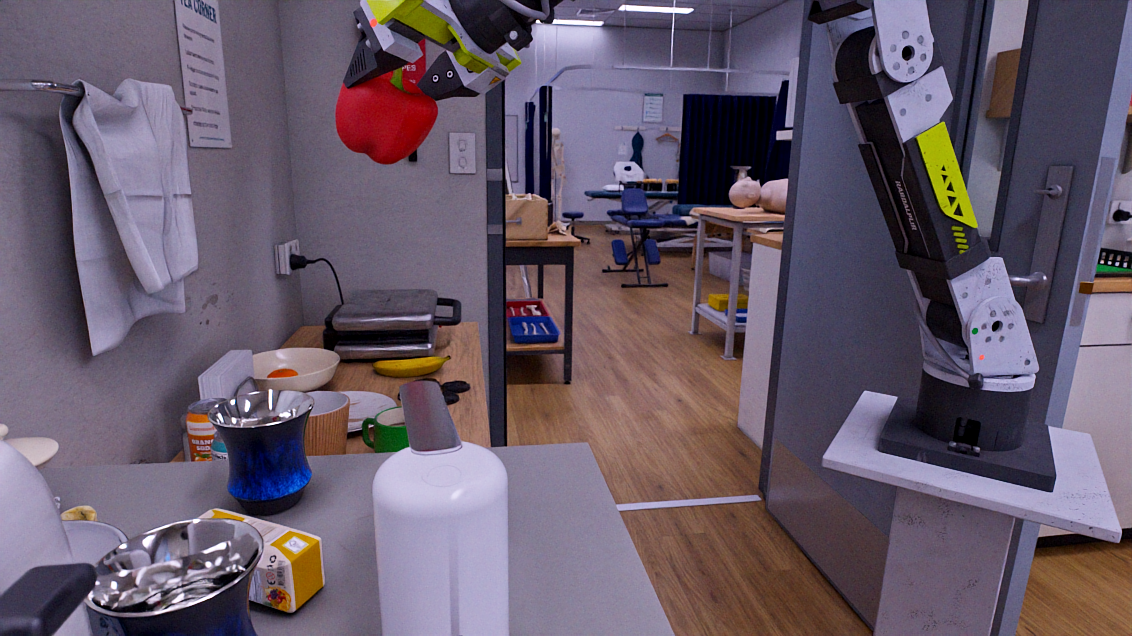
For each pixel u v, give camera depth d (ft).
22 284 2.206
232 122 4.316
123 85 2.523
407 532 0.991
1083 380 5.905
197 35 3.725
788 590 5.948
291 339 5.387
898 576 2.130
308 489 1.910
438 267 6.214
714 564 6.333
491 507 1.028
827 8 1.762
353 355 4.713
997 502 1.738
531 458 2.131
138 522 1.719
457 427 3.647
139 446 2.987
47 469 2.002
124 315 2.654
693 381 11.677
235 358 3.497
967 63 4.229
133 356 2.954
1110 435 6.109
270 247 5.127
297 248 5.490
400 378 4.456
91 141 2.229
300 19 5.529
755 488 7.835
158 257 2.616
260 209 4.889
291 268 5.307
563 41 37.076
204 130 3.811
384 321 4.685
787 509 6.807
